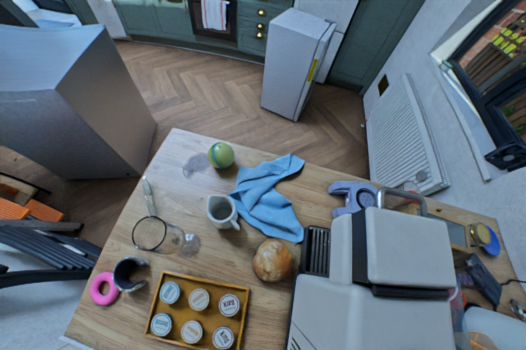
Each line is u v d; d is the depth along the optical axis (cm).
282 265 38.4
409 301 18.0
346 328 17.4
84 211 122.2
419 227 20.7
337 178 57.7
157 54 223.9
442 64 106.3
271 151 169.8
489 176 64.3
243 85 210.1
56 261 45.1
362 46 179.0
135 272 38.4
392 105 145.6
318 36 118.4
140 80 196.0
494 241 52.2
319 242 46.3
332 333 19.6
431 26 118.3
